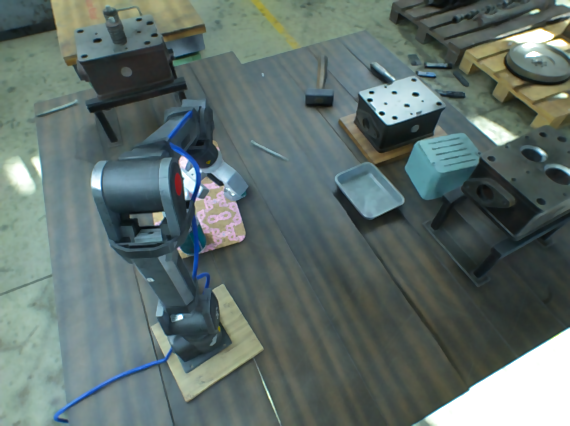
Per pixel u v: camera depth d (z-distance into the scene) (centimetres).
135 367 69.2
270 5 327.0
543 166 71.2
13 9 280.2
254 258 82.4
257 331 72.9
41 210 197.4
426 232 93.0
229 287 78.4
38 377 148.6
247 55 281.5
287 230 86.7
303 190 93.7
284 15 316.5
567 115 234.6
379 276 79.6
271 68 134.9
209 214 89.0
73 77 267.1
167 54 93.4
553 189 67.8
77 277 80.1
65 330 73.4
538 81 232.1
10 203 200.4
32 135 231.7
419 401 65.4
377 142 105.4
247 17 315.1
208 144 70.8
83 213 90.1
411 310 75.1
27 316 163.4
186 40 143.8
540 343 76.8
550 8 290.3
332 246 84.0
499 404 141.3
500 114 239.1
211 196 92.2
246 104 113.7
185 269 49.4
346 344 71.3
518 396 142.9
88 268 81.3
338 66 135.3
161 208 40.0
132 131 107.1
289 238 85.4
